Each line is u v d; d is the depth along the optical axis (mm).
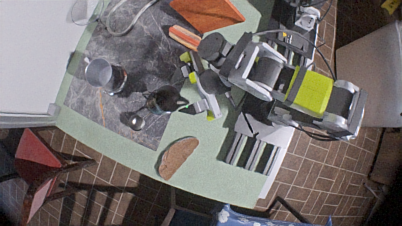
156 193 1469
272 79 335
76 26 657
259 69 350
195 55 481
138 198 1460
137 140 661
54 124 652
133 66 696
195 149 659
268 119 590
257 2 735
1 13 303
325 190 1451
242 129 633
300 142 1527
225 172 647
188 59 467
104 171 1489
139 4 730
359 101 255
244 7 731
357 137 1521
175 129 668
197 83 467
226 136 665
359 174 1458
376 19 1725
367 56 1128
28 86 500
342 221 1374
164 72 693
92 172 1485
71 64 698
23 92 481
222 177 644
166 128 668
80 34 704
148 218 1432
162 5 729
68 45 654
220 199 632
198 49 387
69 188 1454
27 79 487
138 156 654
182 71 478
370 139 1513
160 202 1457
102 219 1417
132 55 701
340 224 1369
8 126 395
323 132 1537
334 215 1396
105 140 660
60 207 1416
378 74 997
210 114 460
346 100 270
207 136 665
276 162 653
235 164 651
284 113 477
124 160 651
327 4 1721
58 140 1519
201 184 641
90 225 1400
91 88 685
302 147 1521
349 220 1368
